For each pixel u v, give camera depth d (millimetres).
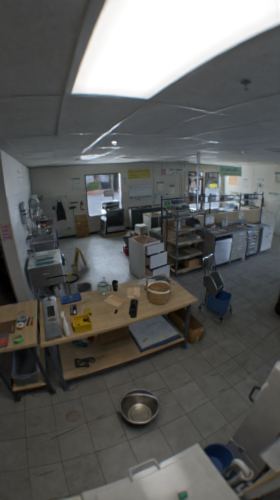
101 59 740
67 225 7924
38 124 1647
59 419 1697
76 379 2212
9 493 899
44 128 1818
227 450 1151
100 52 681
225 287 4071
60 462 1268
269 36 466
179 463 745
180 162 8655
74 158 5033
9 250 2909
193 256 4664
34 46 557
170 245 4893
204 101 1280
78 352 2413
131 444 1470
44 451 1350
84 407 1855
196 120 1831
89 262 5671
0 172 2544
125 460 1321
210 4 381
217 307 3083
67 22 459
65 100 1176
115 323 2021
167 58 745
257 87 933
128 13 449
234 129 2083
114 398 1971
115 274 4924
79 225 7990
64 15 422
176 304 2281
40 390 2023
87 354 2383
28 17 395
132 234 7280
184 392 1991
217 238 4596
